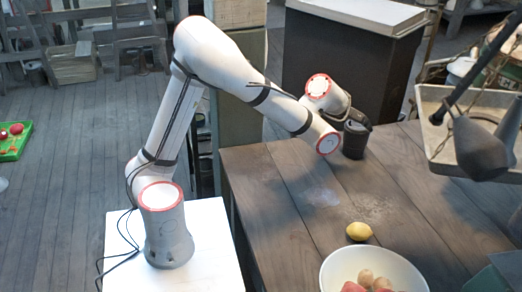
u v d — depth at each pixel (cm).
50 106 350.7
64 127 324.9
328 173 150.6
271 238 128.3
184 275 118.3
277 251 124.3
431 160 80.3
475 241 124.2
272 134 306.2
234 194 144.1
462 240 124.7
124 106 345.7
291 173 151.5
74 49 391.5
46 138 314.3
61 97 361.8
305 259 121.7
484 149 51.7
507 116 78.1
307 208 137.5
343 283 111.7
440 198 138.6
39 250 230.3
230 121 163.2
